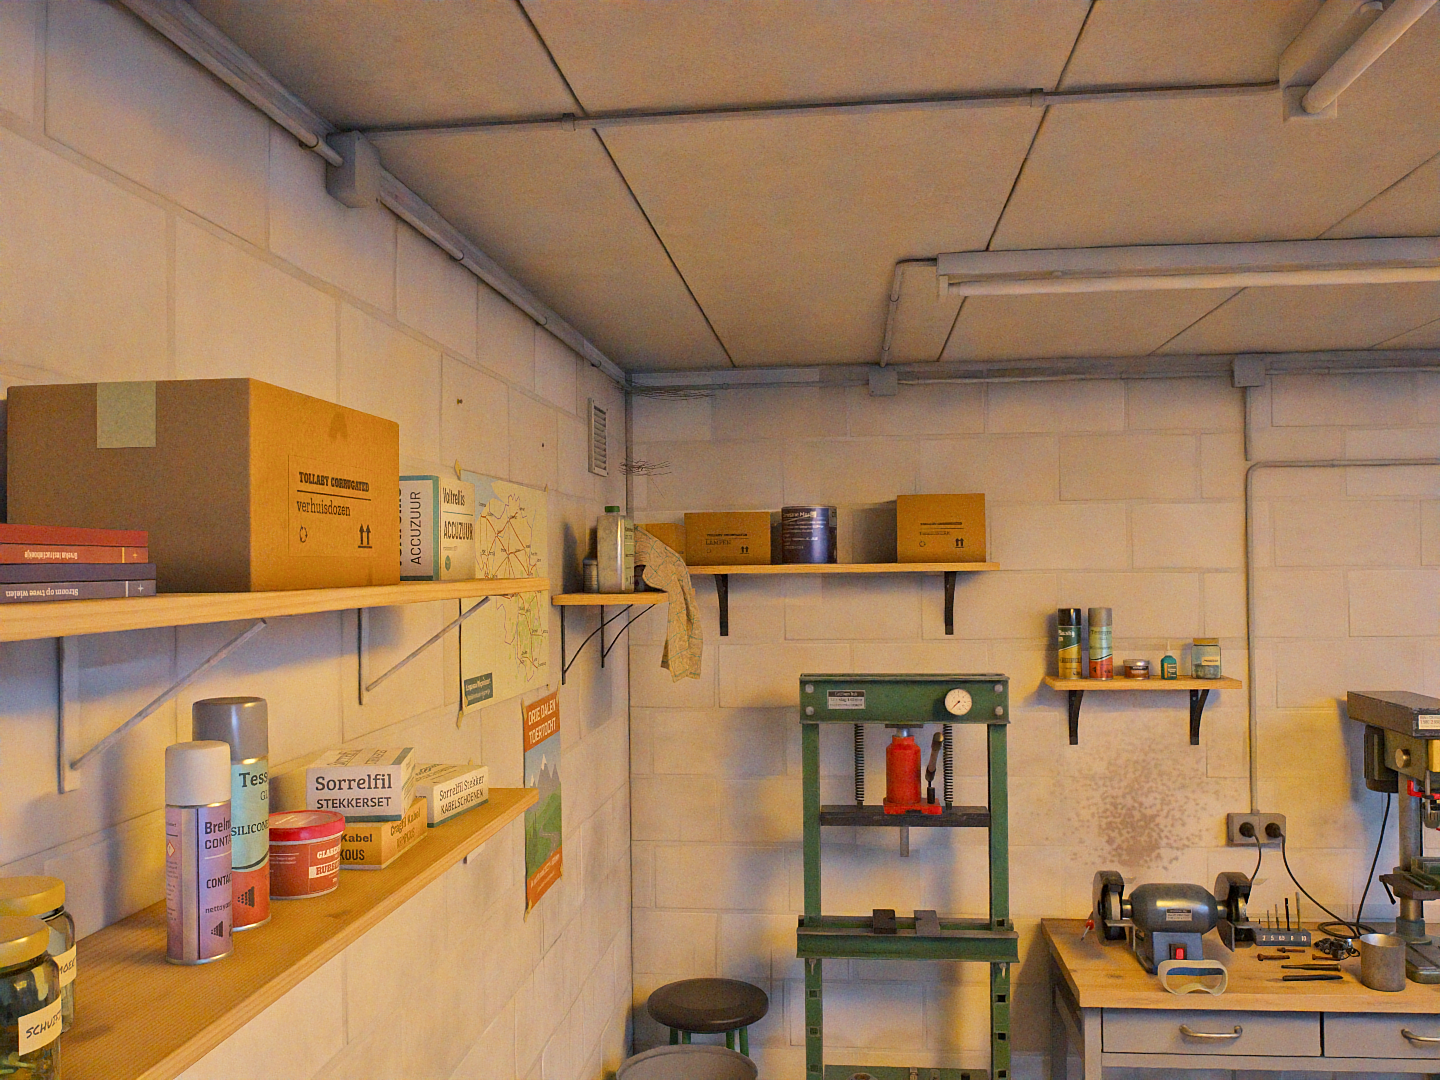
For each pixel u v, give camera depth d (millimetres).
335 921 1079
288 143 1450
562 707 2797
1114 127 1624
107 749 1079
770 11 1271
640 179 1828
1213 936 3277
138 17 1139
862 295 2648
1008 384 3520
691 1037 3595
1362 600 3397
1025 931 3490
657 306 2737
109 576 758
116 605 700
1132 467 3476
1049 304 2760
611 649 3388
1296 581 3420
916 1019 3521
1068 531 3495
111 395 906
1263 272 2234
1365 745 3262
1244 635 3433
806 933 3185
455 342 2067
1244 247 2218
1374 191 1915
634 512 3640
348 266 1624
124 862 1102
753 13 1276
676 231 2119
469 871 2104
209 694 1255
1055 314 2874
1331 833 3398
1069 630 3380
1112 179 1849
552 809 2676
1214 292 2647
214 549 895
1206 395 3457
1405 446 3391
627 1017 3536
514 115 1559
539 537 2601
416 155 1706
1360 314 2899
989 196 1932
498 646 2285
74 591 722
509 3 1246
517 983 2394
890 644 3547
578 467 2997
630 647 3635
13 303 963
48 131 1007
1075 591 3489
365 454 1106
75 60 1043
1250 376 3404
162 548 900
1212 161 1767
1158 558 3465
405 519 1485
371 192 1601
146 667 1143
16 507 914
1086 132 1643
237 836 1052
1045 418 3506
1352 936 3232
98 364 1075
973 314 2865
